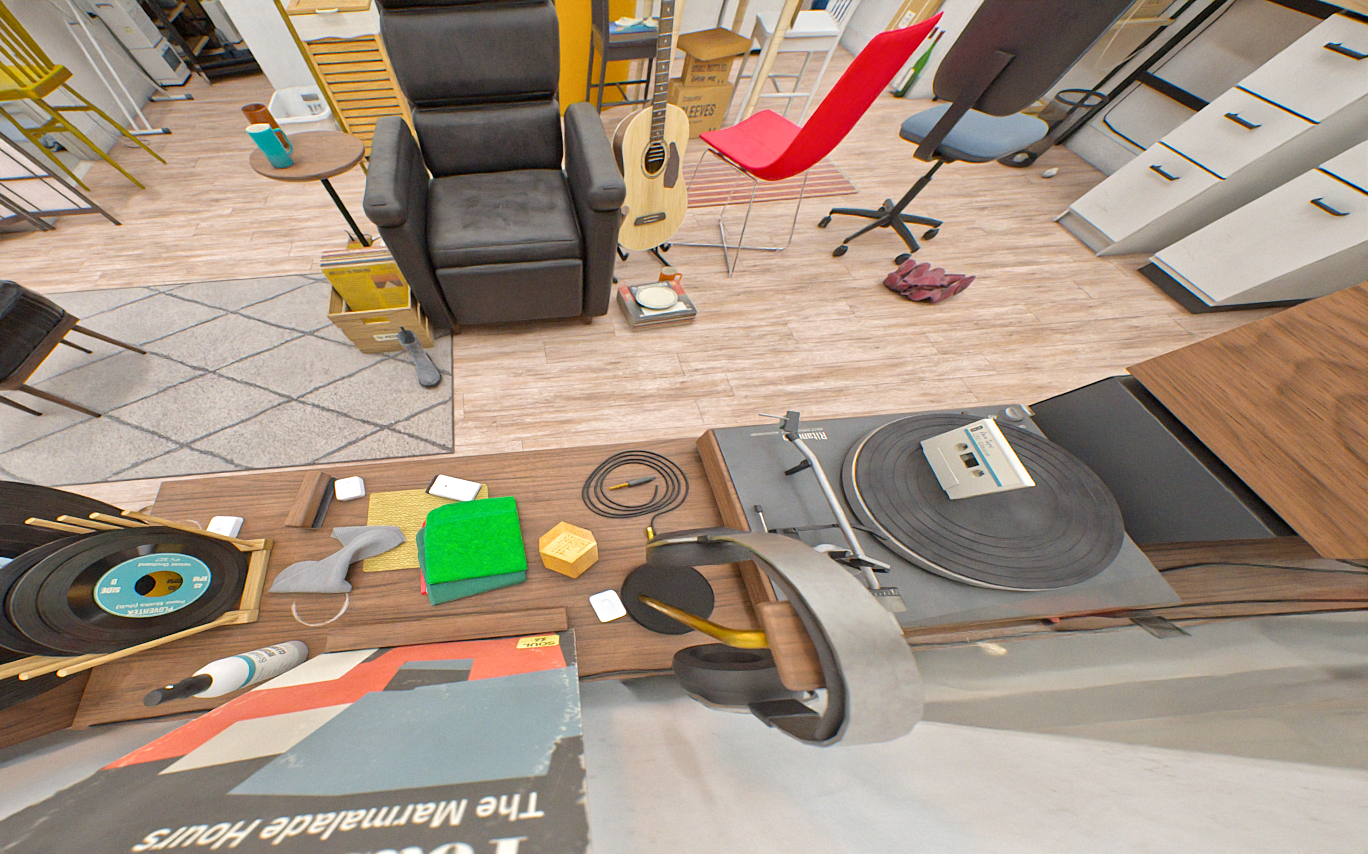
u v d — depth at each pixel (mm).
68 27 2051
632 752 302
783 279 1653
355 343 1434
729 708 220
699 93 1993
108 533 319
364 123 1993
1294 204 1253
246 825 148
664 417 1347
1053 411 434
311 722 231
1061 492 361
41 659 304
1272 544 422
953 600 342
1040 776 229
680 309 1478
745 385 1402
